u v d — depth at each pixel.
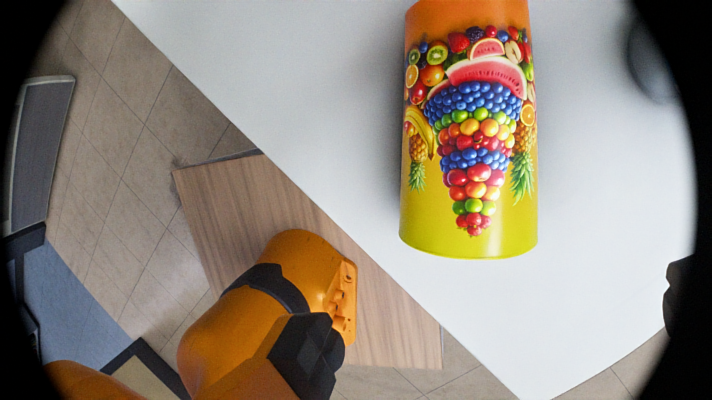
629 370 0.955
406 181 0.166
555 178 0.195
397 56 0.200
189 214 0.522
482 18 0.125
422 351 0.477
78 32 1.166
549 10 0.167
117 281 1.585
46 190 1.496
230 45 0.228
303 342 0.072
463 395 1.180
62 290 1.845
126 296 1.602
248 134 0.247
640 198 0.182
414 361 0.487
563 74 0.176
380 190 0.231
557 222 0.203
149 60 1.105
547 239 0.208
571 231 0.202
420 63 0.145
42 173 1.396
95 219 1.482
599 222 0.195
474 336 0.247
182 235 1.324
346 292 0.470
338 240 0.457
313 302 0.384
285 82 0.226
